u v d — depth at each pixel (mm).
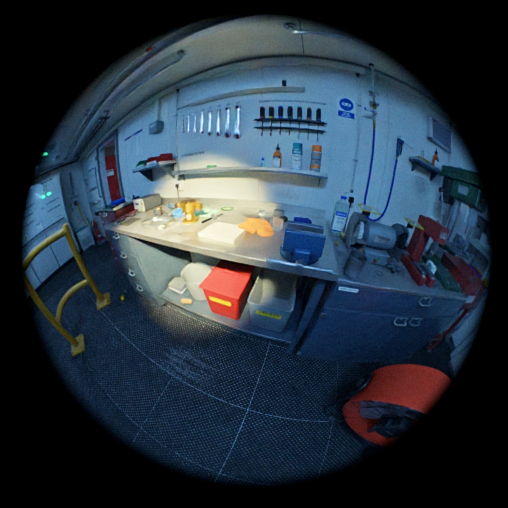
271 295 1347
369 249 639
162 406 563
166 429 413
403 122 471
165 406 571
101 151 1373
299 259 450
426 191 633
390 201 814
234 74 640
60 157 745
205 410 621
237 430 517
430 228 428
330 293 614
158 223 895
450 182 363
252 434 496
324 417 558
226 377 866
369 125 610
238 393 764
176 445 323
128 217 1074
